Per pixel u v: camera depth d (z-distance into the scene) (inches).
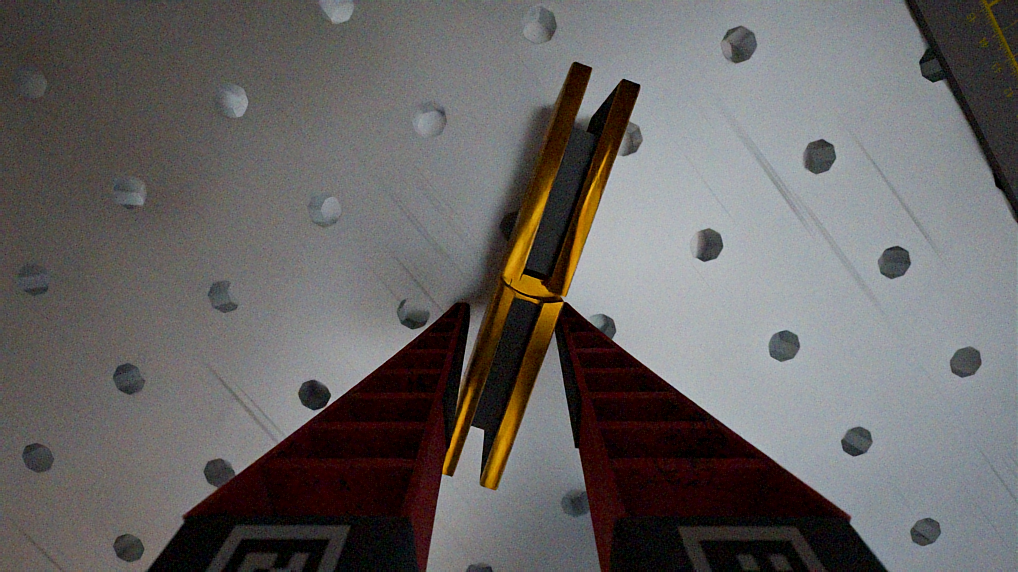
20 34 6.07
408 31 6.08
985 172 6.34
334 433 3.59
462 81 6.16
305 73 6.14
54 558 7.01
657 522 2.66
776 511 3.11
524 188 6.34
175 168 6.29
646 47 6.12
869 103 6.22
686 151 6.29
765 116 6.23
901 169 6.33
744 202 6.38
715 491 3.20
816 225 6.42
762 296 6.54
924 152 6.30
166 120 6.21
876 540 7.02
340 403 3.91
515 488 6.89
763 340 6.62
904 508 6.96
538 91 6.18
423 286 6.51
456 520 6.96
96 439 6.78
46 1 6.02
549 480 6.88
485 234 6.42
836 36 6.11
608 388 4.42
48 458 7.13
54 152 6.26
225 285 6.86
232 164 6.29
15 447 6.79
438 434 3.74
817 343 6.63
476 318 6.57
